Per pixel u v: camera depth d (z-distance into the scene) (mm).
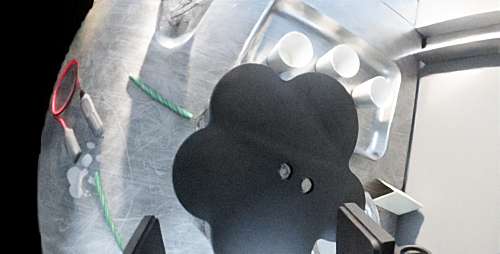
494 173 493
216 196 129
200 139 120
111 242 206
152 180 257
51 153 93
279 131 154
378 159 503
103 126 186
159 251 85
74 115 133
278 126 154
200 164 121
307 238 174
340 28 421
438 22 558
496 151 496
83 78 130
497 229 474
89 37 105
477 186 513
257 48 345
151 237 78
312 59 418
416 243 583
